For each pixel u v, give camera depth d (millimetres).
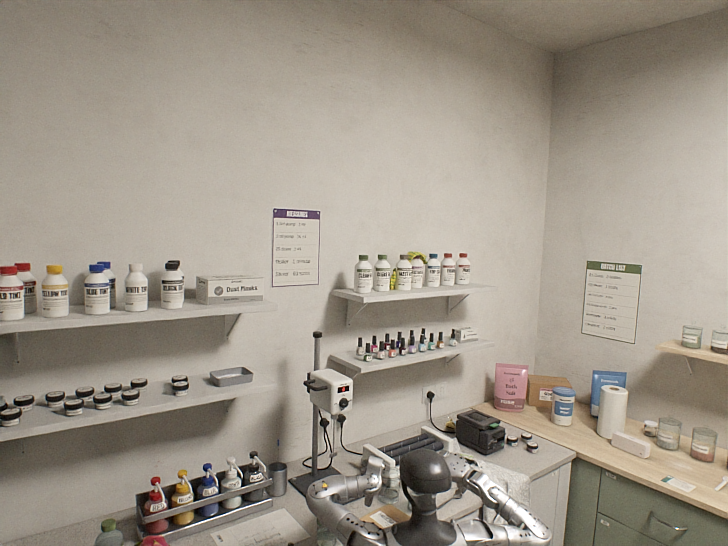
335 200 1903
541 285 2834
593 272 2568
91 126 1365
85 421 1223
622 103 2414
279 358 1818
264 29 1654
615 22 2248
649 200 2326
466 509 1593
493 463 1910
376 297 1780
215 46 1558
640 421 2387
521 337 2776
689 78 2159
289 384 1856
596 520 1978
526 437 2093
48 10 1270
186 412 1618
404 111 2075
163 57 1464
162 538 1274
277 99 1710
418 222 2188
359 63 1909
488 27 2353
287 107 1737
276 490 1620
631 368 2420
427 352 2021
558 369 2757
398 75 2035
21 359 1301
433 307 2302
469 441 2037
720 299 2092
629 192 2403
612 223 2480
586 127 2576
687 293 2201
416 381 2281
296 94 1754
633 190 2387
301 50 1748
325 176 1864
